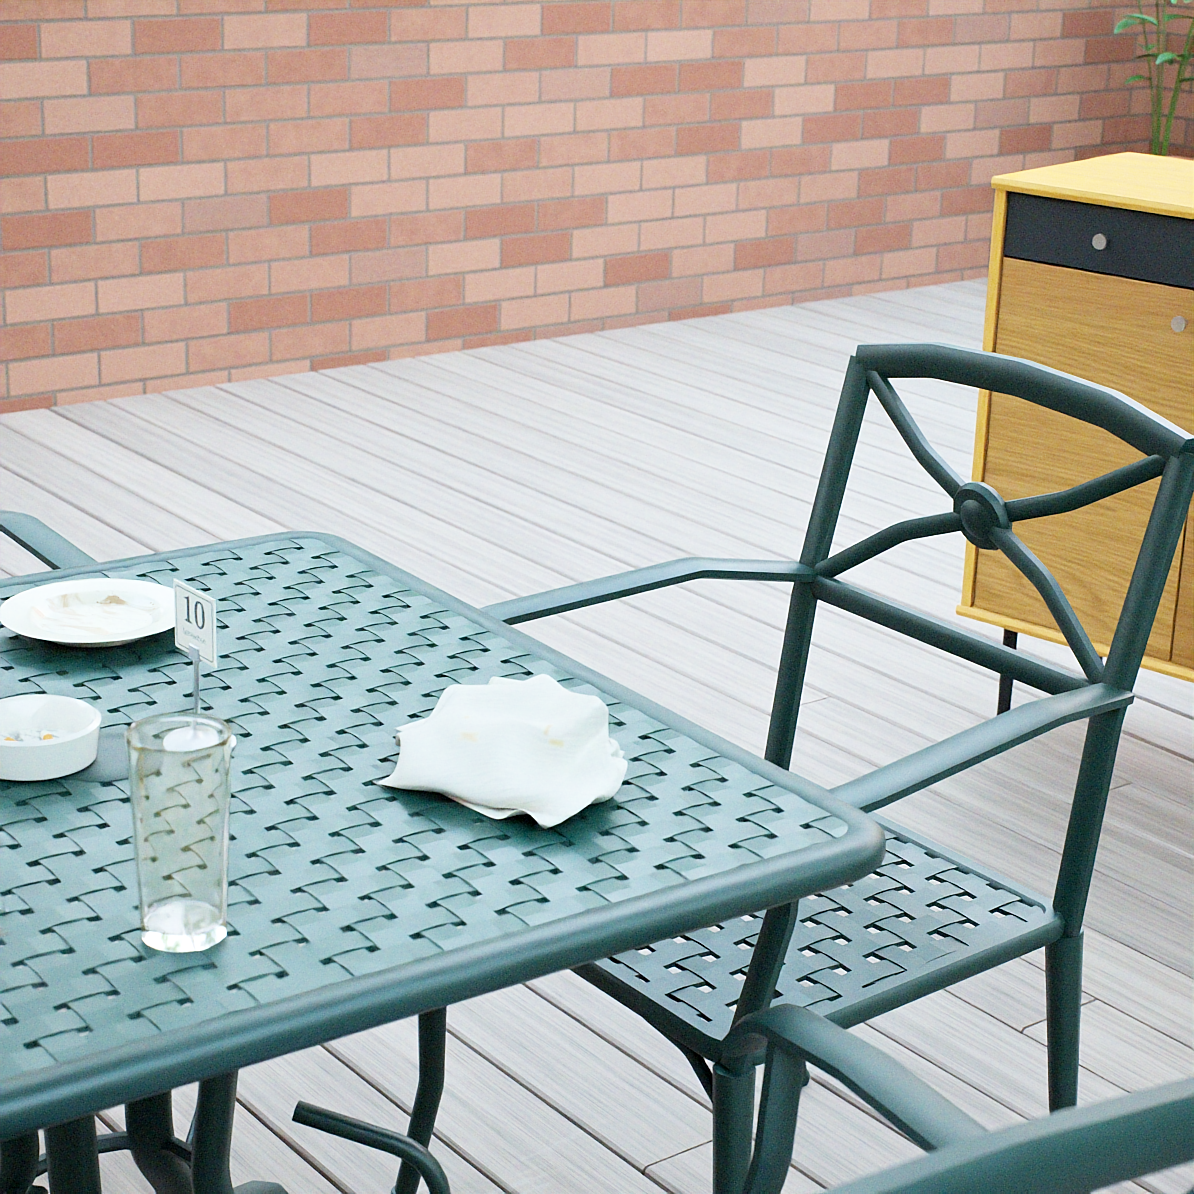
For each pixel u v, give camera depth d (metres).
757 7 6.688
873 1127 2.788
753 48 6.719
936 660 4.266
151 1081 1.462
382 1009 1.550
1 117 5.448
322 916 1.648
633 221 6.630
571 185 6.468
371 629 2.195
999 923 2.345
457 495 5.135
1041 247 3.636
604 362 6.320
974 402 6.034
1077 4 7.453
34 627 2.123
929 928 2.332
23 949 1.590
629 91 6.499
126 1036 1.486
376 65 6.001
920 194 7.268
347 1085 2.842
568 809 1.783
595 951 1.644
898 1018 3.034
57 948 1.594
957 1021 3.032
